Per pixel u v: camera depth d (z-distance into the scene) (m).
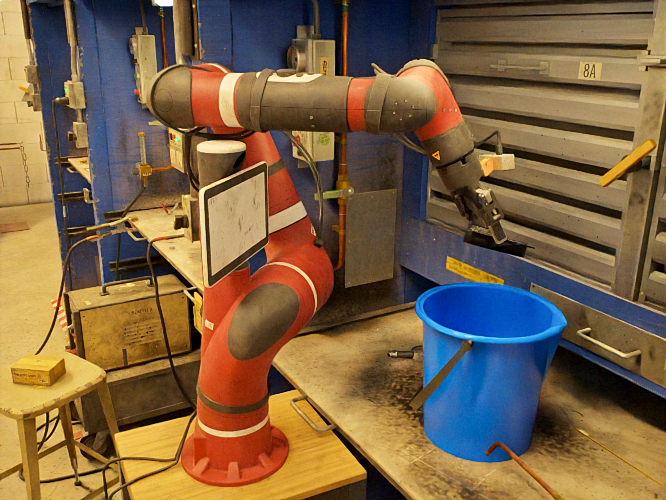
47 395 1.985
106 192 2.805
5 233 5.605
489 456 1.205
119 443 1.302
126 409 2.621
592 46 1.251
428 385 1.153
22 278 4.592
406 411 1.372
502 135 1.436
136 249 2.946
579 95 1.258
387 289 1.844
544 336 1.121
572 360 1.595
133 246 2.935
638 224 1.163
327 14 1.519
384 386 1.468
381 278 1.821
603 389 1.466
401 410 1.375
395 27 1.622
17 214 6.186
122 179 2.828
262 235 1.227
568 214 1.311
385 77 0.988
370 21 1.582
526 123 1.424
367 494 2.035
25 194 6.495
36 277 4.613
